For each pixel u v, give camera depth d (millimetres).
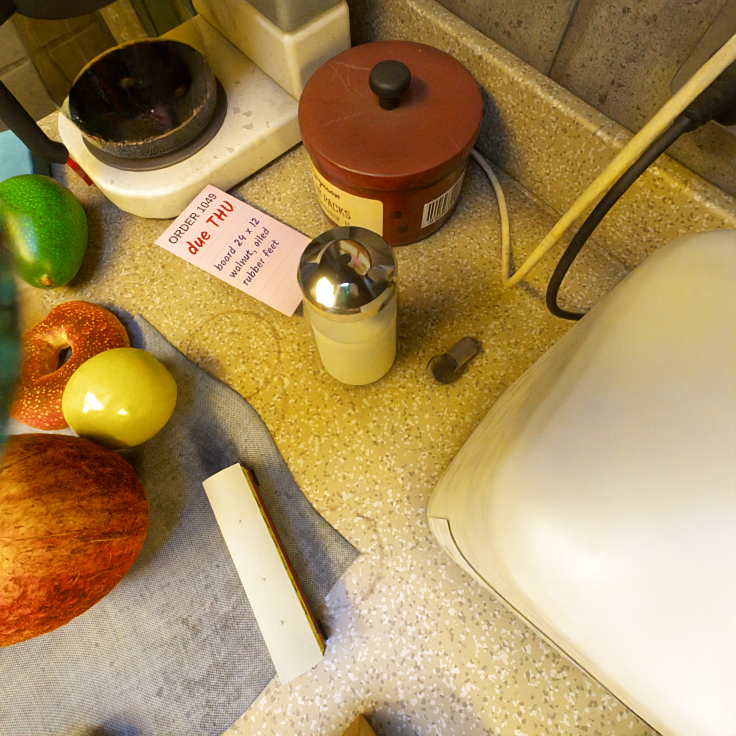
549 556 110
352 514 303
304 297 226
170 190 363
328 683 270
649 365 121
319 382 337
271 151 398
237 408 332
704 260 134
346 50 334
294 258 365
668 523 101
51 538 203
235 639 280
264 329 355
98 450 256
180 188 365
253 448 321
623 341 129
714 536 97
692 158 285
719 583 96
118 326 343
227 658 277
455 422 321
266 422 329
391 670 271
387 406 328
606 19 273
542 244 218
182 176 364
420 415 324
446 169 299
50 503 208
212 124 379
